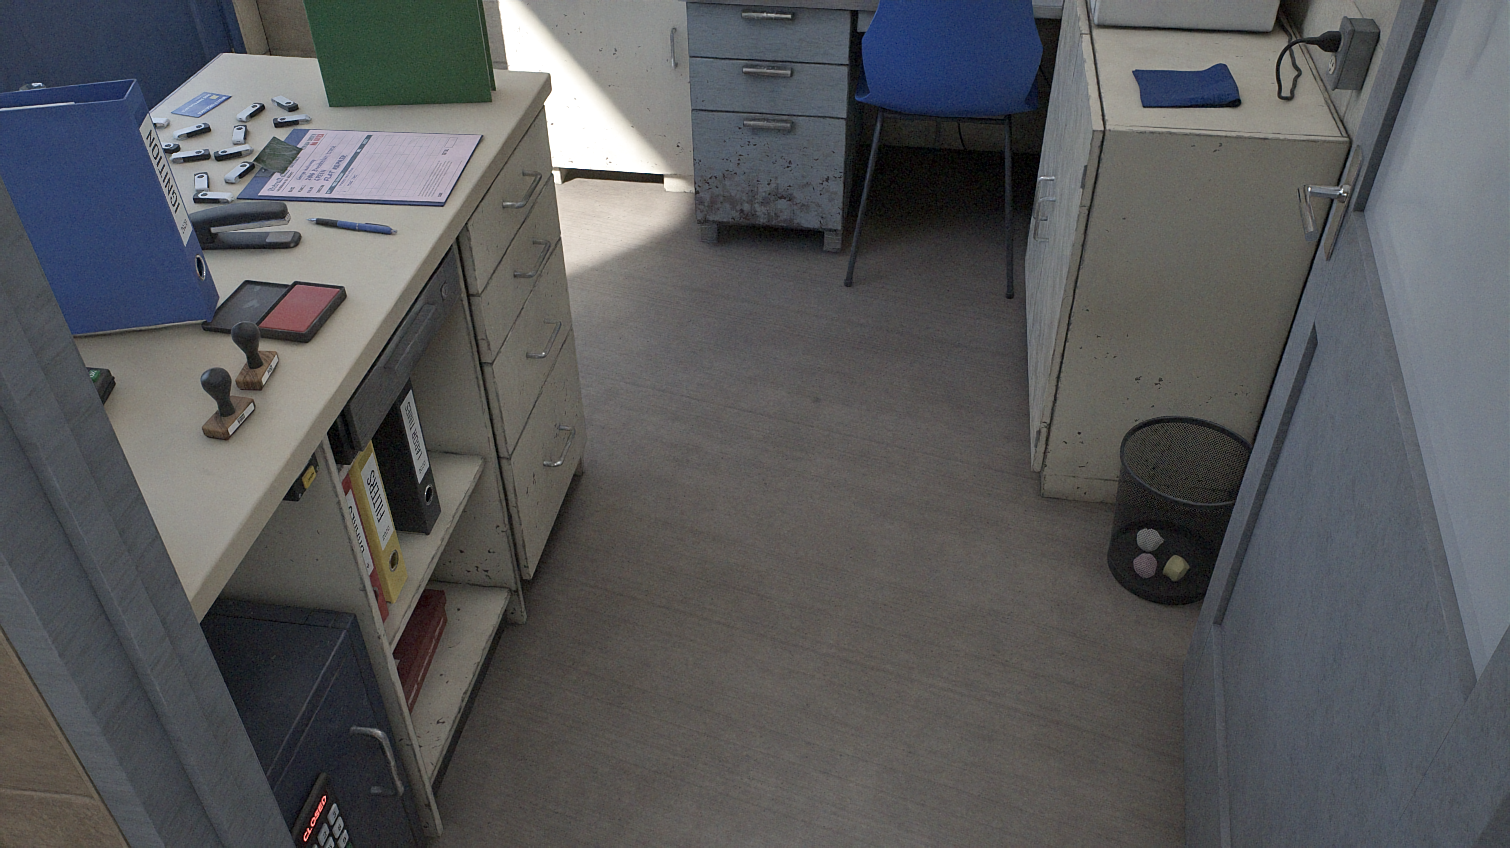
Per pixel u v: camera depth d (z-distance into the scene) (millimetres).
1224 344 2349
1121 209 2205
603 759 2152
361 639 1696
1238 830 1717
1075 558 2521
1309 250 2202
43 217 1443
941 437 2823
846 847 2016
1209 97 2172
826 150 3218
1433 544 1110
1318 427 1622
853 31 3095
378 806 1808
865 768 2133
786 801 2083
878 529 2591
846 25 3002
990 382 2983
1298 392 1755
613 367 3042
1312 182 2122
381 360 1601
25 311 753
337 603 1687
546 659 2326
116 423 1417
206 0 3712
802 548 2549
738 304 3255
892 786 2105
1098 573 2488
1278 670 1631
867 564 2512
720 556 2533
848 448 2796
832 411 2901
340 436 1539
